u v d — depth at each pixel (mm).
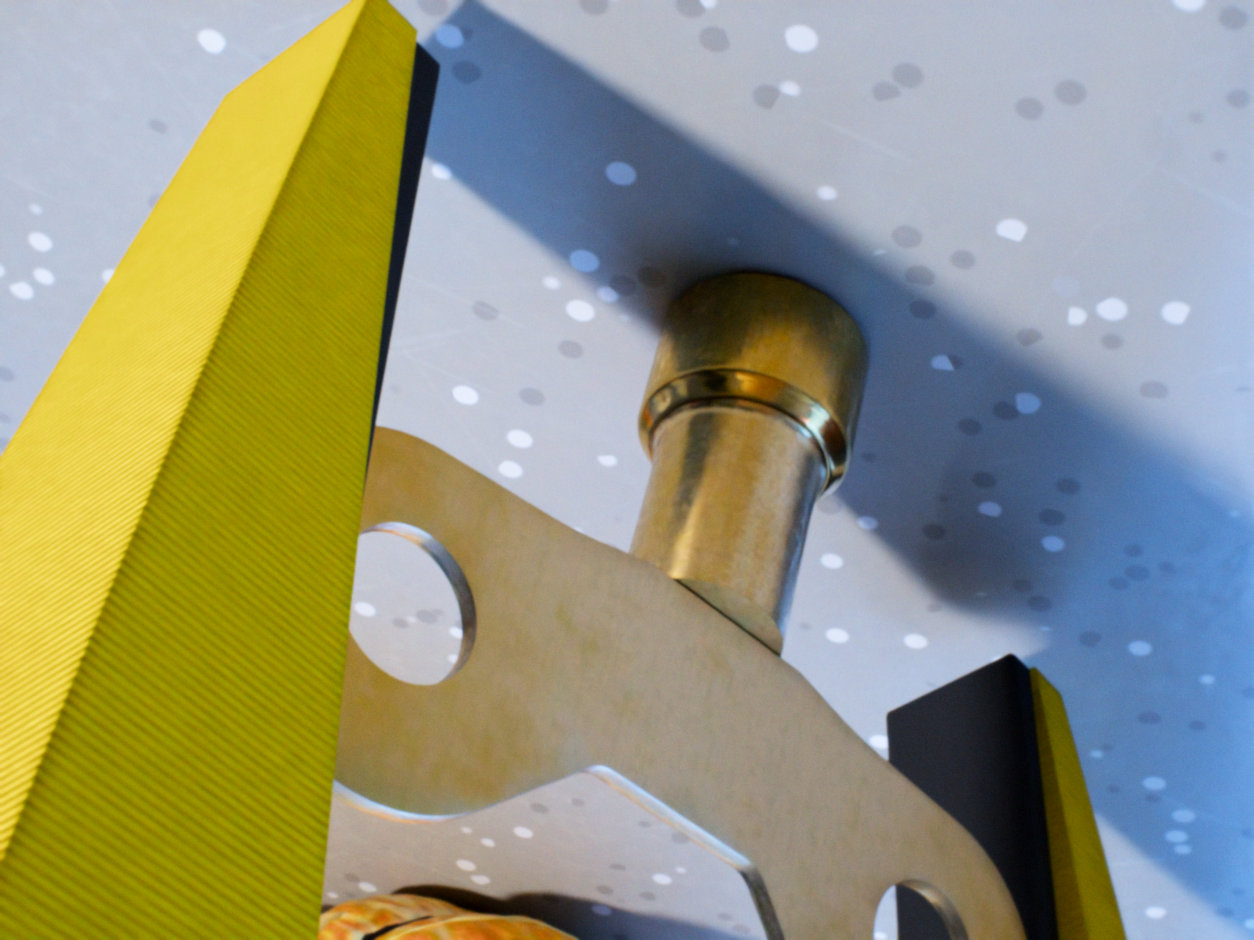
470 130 99
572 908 153
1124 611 114
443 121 99
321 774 59
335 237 75
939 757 112
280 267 71
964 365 103
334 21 88
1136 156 91
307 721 59
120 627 55
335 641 63
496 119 98
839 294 101
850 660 123
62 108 103
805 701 94
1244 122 88
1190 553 110
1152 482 106
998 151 93
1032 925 101
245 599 60
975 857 98
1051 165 93
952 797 109
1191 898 135
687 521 94
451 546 84
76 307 115
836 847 92
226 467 62
